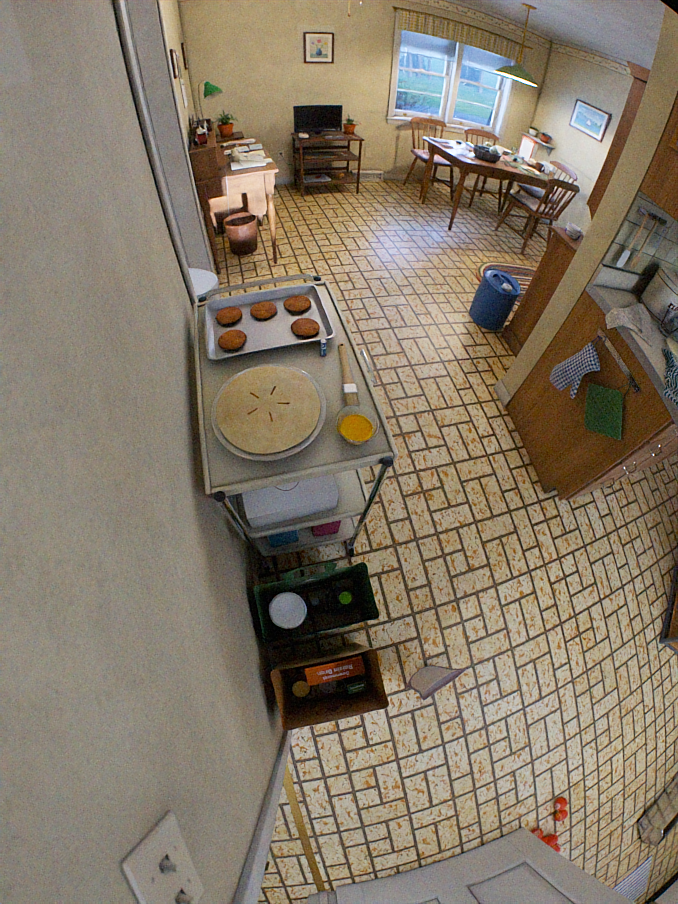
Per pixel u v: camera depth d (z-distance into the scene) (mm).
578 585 1372
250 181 1675
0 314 178
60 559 229
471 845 880
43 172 200
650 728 968
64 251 270
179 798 256
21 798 93
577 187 1725
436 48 1534
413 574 1446
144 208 575
